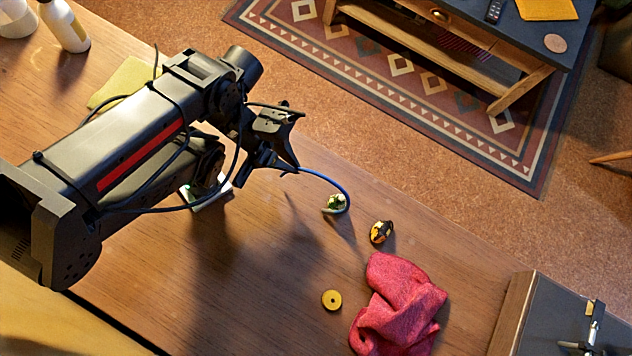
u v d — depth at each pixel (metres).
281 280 0.629
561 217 1.664
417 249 0.682
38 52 0.717
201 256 0.624
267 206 0.671
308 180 0.700
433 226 0.703
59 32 0.668
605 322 0.601
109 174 0.331
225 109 0.464
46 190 0.282
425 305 0.610
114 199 0.386
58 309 0.509
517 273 0.659
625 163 1.823
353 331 0.610
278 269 0.634
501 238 1.586
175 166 0.473
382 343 0.610
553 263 1.578
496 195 1.658
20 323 0.397
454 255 0.688
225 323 0.593
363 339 0.602
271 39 1.786
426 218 0.706
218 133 0.709
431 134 1.719
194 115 0.420
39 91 0.689
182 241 0.629
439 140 1.714
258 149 0.530
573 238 1.635
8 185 0.317
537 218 1.645
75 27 0.678
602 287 1.571
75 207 0.282
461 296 0.662
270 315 0.606
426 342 0.621
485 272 0.684
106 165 0.319
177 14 1.768
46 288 0.568
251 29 1.791
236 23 1.791
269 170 0.697
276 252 0.644
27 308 0.448
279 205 0.675
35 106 0.678
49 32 0.736
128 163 0.350
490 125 1.786
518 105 1.854
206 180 0.570
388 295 0.604
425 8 1.508
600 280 1.581
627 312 1.546
